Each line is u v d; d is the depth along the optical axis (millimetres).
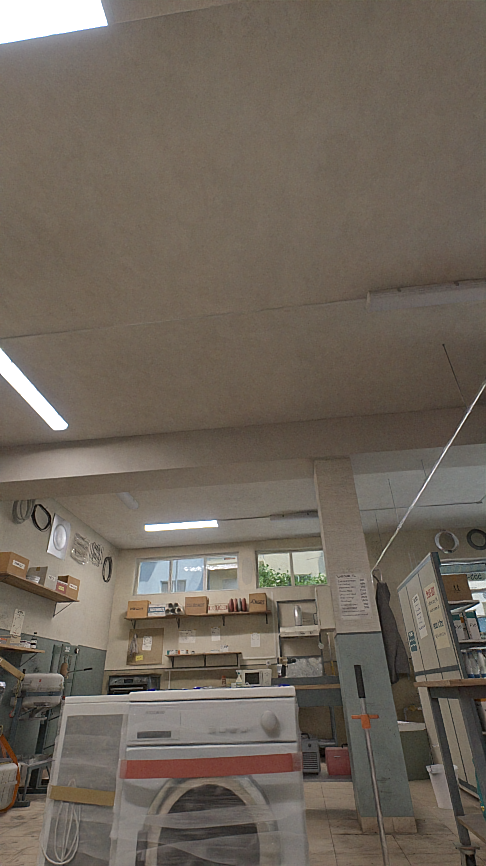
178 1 1454
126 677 7120
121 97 2057
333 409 4397
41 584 5266
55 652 5297
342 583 3726
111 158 2289
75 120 2134
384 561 7647
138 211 2543
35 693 4486
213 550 8113
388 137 2241
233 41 1893
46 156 2271
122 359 3653
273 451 4408
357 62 1969
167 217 2580
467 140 2264
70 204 2495
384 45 1920
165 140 2222
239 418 4489
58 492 4872
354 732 3180
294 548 7997
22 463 4695
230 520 7124
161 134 2198
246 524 7316
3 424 4456
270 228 2661
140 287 3016
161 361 3689
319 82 2029
